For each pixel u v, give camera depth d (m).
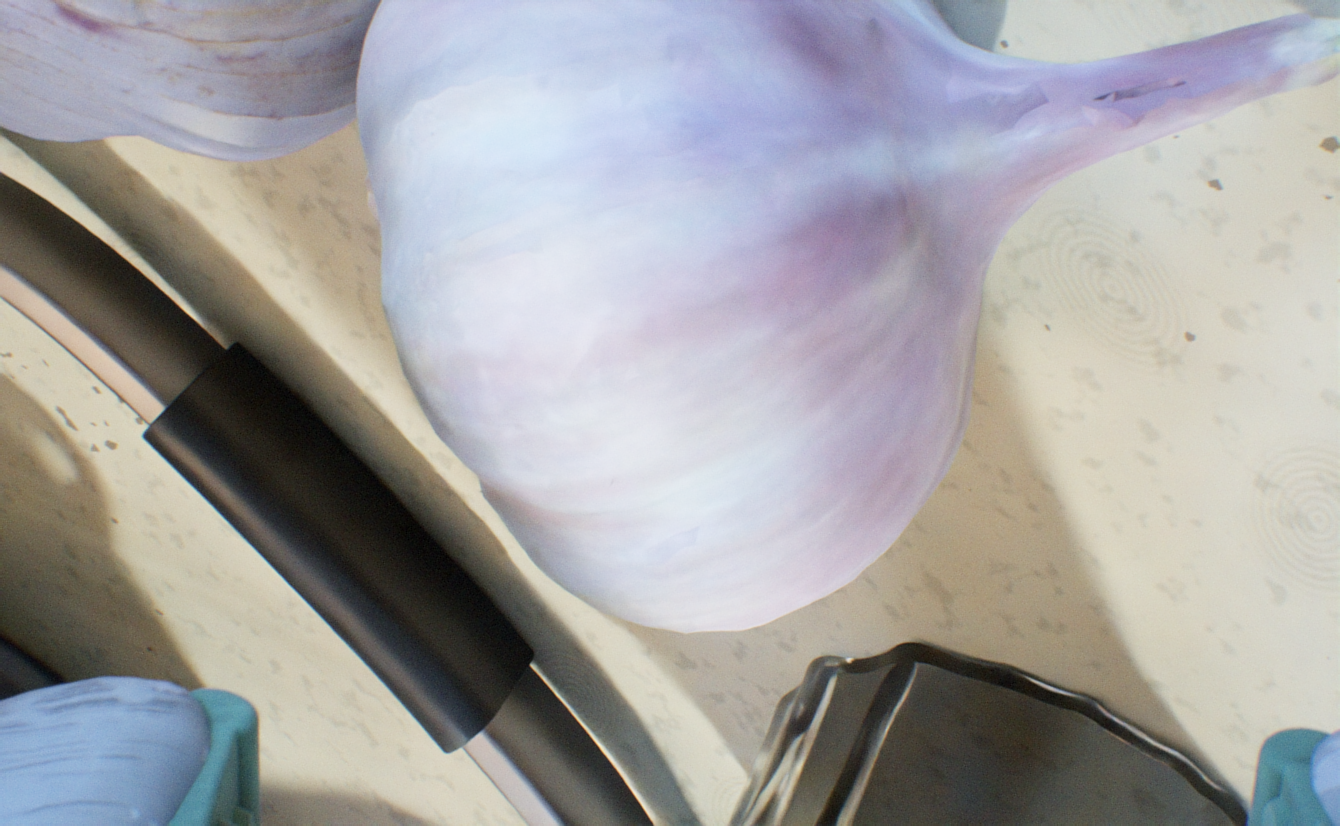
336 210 0.286
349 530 0.302
